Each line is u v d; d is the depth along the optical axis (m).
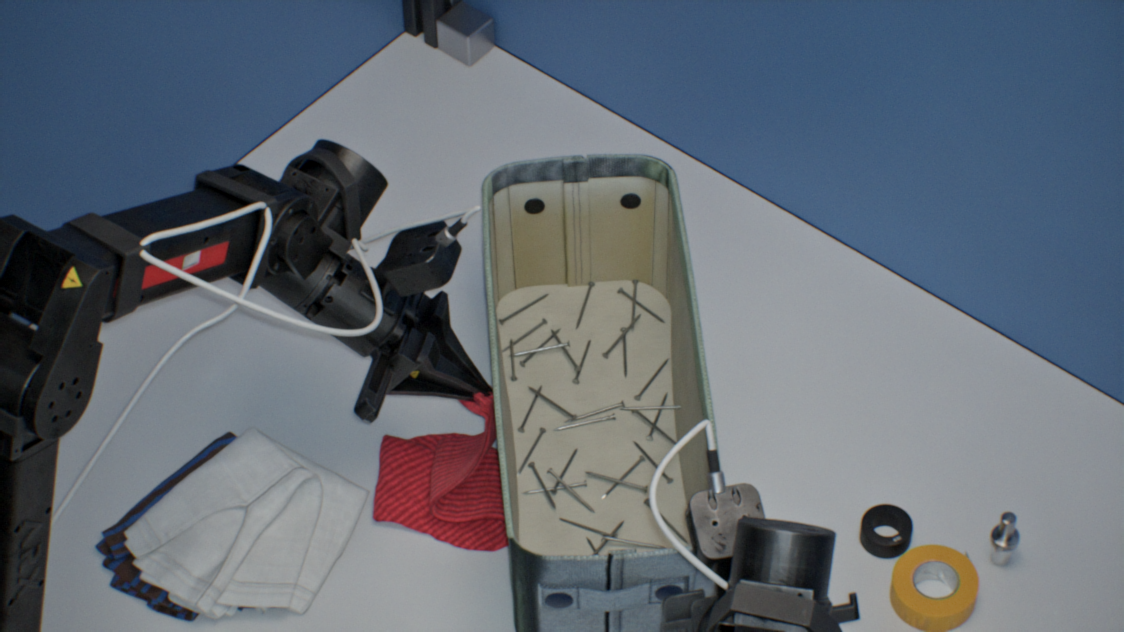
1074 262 1.954
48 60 1.944
